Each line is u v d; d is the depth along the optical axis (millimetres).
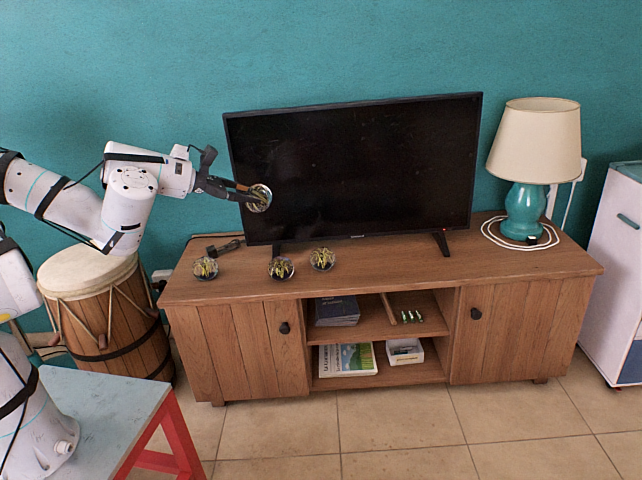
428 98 1121
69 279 1188
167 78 1304
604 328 1353
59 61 1274
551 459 1201
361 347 1536
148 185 878
